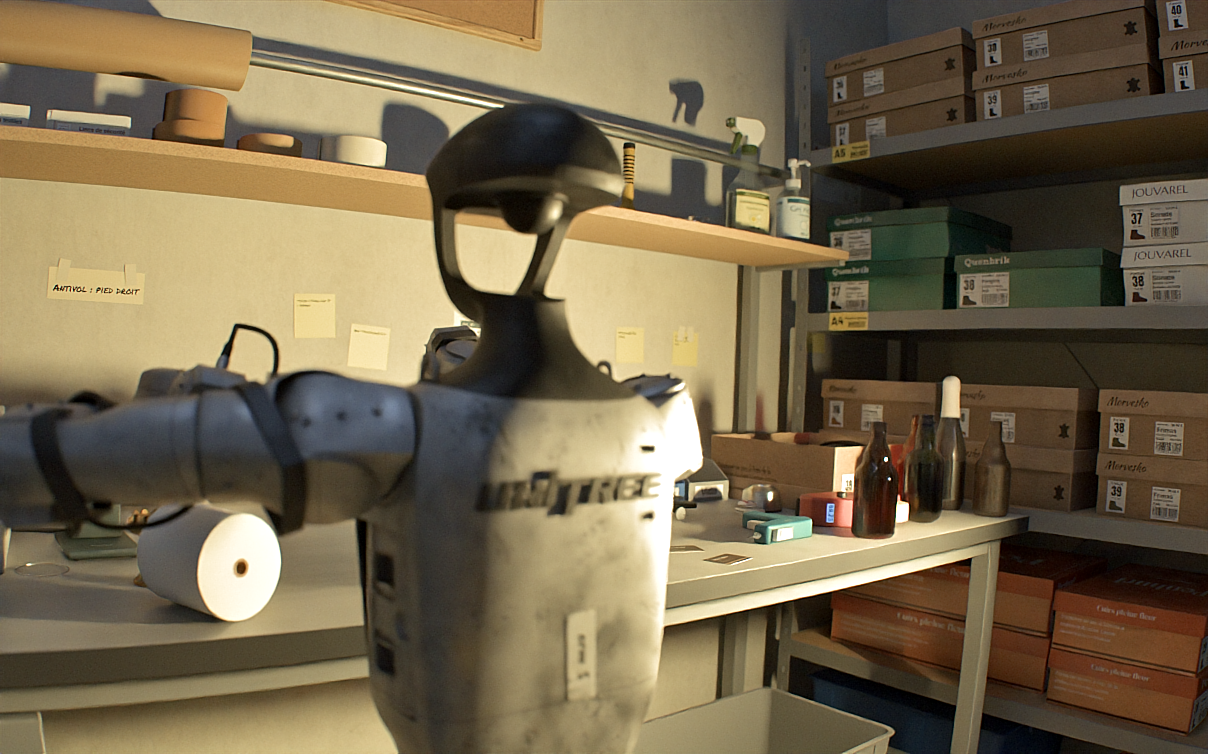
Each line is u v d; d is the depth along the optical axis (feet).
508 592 1.727
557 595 1.804
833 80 6.923
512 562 1.727
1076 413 5.312
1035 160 6.485
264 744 4.750
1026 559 6.258
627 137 5.582
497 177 1.799
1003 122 5.596
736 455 5.718
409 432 1.680
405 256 5.251
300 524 1.652
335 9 4.876
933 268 6.217
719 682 7.020
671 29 6.478
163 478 1.527
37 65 3.468
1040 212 6.991
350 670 2.712
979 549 5.072
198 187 4.143
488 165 1.804
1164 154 5.843
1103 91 5.100
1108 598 5.100
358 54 4.988
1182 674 4.627
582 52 5.985
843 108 6.860
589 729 1.900
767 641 7.354
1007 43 5.628
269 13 4.630
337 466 1.592
